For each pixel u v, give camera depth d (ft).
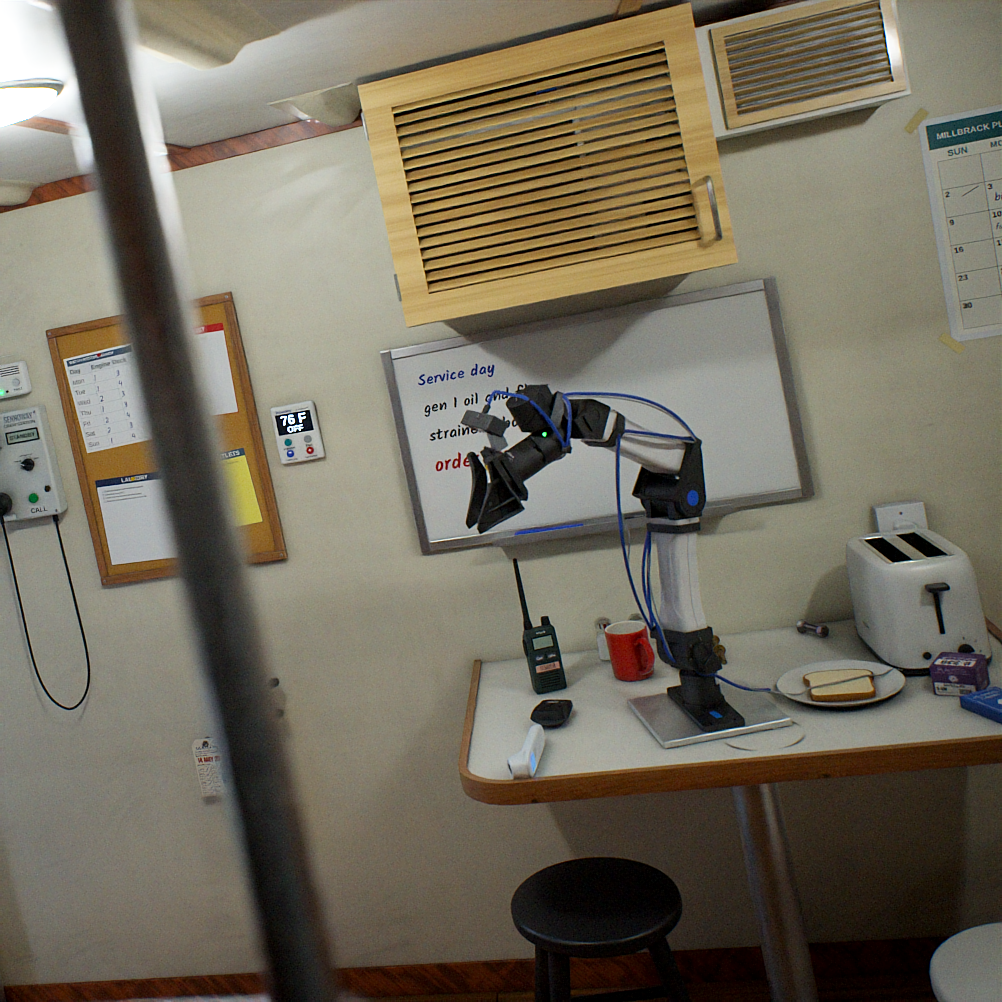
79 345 9.049
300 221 8.573
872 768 6.115
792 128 7.719
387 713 8.838
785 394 7.860
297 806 1.334
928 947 8.071
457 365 8.376
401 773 8.865
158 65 5.436
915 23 7.479
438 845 8.860
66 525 9.298
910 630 6.868
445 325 8.407
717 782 6.313
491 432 6.292
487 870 8.790
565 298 8.187
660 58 6.654
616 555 8.302
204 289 8.806
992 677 6.692
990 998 5.608
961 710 6.385
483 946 8.865
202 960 9.445
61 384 9.101
